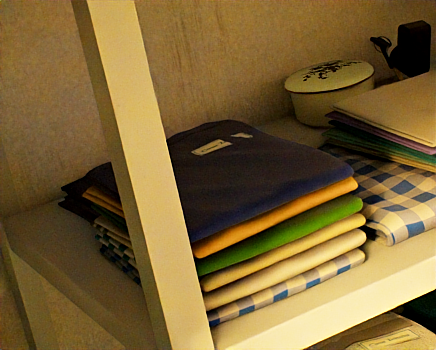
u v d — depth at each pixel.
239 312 0.952
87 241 1.171
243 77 1.386
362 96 1.197
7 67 1.258
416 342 1.124
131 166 0.841
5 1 1.242
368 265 0.996
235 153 1.046
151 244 0.861
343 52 1.440
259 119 1.407
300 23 1.405
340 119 1.184
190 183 1.006
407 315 1.494
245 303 0.955
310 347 1.156
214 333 0.940
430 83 1.189
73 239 1.184
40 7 1.260
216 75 1.370
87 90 1.303
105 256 1.128
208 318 0.945
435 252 0.993
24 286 1.308
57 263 1.136
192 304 0.887
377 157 1.152
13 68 1.261
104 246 1.122
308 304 0.953
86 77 1.300
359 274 0.984
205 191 0.975
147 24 1.319
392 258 0.999
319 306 0.947
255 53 1.387
